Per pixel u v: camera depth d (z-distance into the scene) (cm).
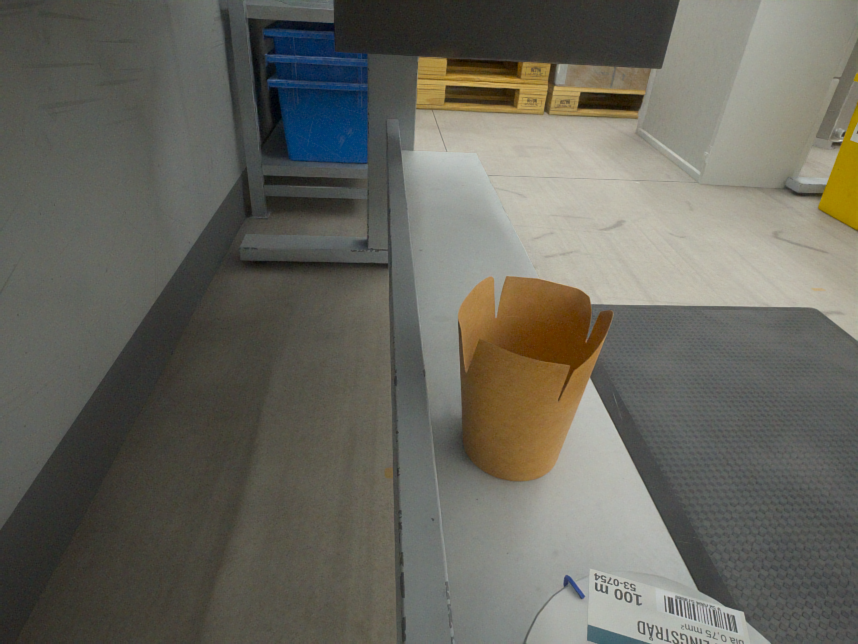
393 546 69.5
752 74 184.8
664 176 210.2
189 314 109.4
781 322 120.3
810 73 184.6
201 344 103.1
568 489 40.4
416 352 43.5
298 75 141.7
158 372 94.3
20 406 57.9
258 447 82.3
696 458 84.1
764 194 198.3
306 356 101.8
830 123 259.3
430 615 25.9
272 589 63.9
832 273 145.2
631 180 203.6
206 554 67.1
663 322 117.5
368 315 115.0
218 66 127.1
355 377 97.5
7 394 55.8
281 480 77.3
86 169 70.3
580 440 44.7
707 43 208.3
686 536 72.5
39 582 61.6
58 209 64.3
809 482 81.3
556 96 287.3
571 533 37.2
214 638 59.0
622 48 62.6
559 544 36.4
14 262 56.7
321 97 144.8
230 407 89.2
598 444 44.5
